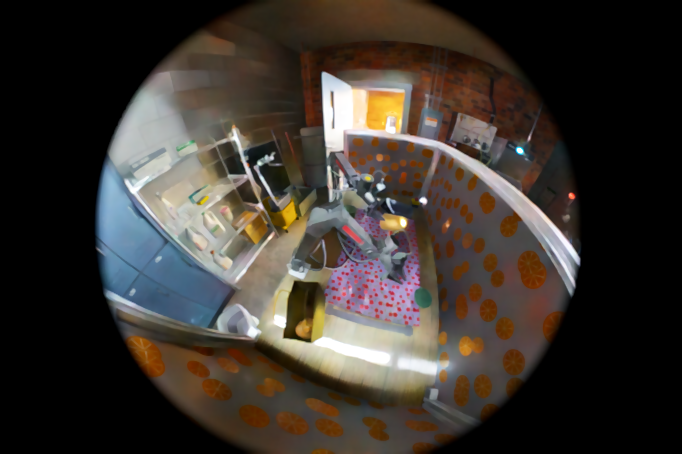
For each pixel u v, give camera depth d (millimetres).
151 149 385
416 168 928
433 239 730
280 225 1825
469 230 403
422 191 1004
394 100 7585
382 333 424
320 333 396
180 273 588
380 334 422
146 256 349
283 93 1486
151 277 370
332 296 550
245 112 1104
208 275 838
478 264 315
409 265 645
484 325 202
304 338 362
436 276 582
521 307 118
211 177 1027
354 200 1103
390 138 847
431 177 892
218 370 137
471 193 411
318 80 1647
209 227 936
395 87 1434
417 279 583
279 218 1687
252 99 1095
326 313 495
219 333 246
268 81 1144
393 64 1165
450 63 808
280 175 2144
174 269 543
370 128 9933
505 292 178
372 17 479
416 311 471
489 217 299
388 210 579
